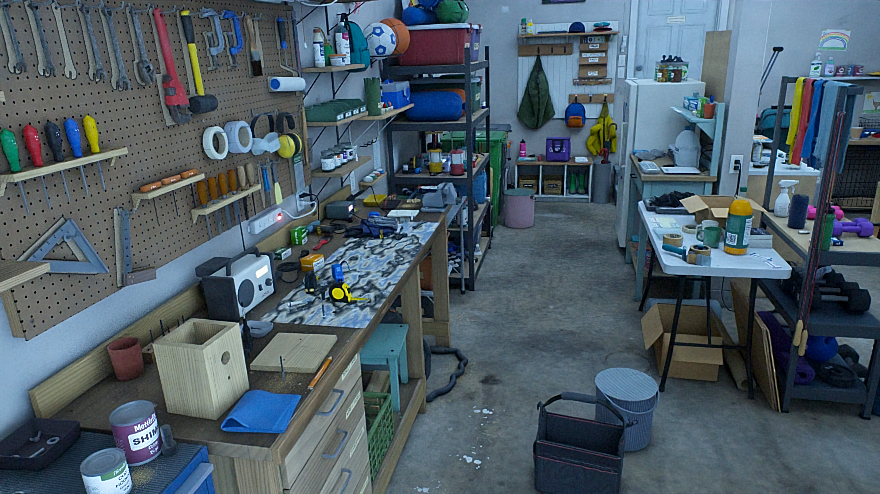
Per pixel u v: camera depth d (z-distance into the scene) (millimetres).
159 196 1788
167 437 1245
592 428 2440
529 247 5234
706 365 3093
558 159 6520
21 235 1337
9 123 1299
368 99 3298
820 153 2630
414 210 3082
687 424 2774
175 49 1838
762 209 3074
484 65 4506
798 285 2906
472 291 4349
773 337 3084
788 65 6093
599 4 6269
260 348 1724
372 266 2332
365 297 2045
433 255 3349
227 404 1434
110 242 1600
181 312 1909
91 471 1112
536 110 6602
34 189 1366
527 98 6654
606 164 6401
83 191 1505
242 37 2211
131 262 1648
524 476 2480
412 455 2632
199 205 1985
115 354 1546
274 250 2473
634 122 4506
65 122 1406
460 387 3139
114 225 1612
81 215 1501
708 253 2748
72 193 1471
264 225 2452
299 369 1585
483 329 3766
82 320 1573
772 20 5991
